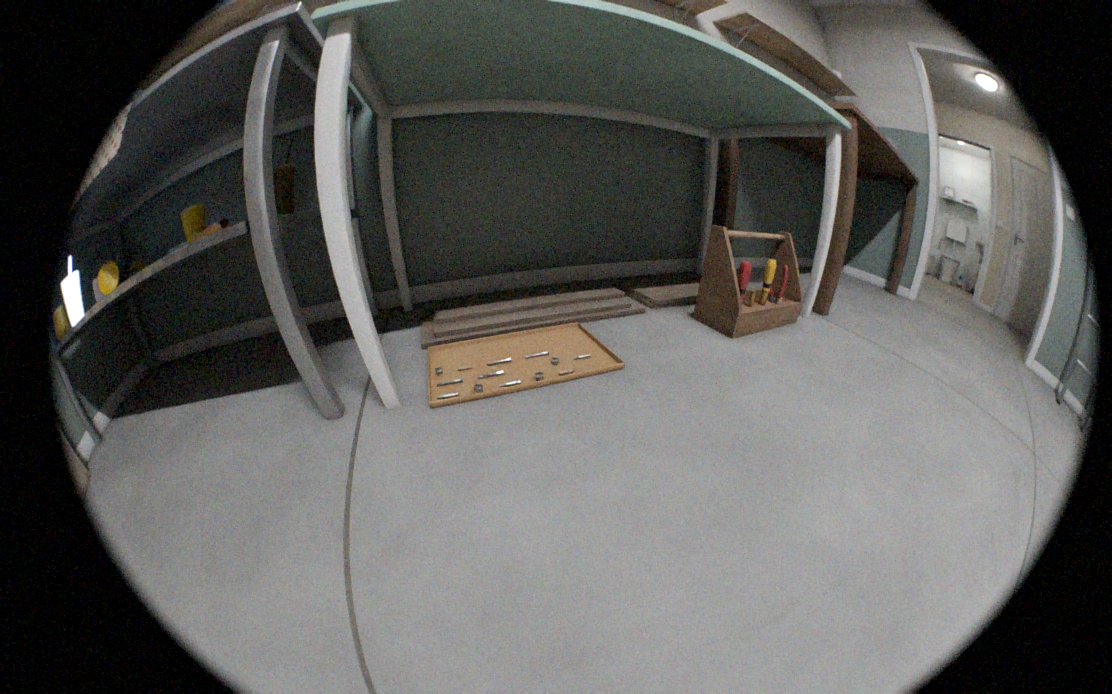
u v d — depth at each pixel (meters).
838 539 0.239
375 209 0.802
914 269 1.191
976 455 0.248
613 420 0.486
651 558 0.269
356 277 0.377
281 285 0.326
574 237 1.114
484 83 0.564
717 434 0.445
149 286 0.429
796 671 0.095
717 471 0.378
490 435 0.452
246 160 0.210
